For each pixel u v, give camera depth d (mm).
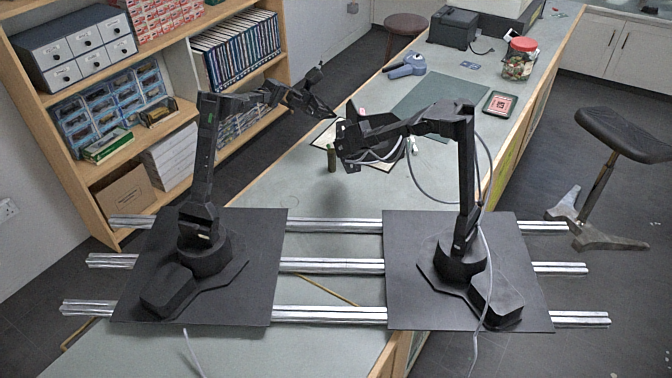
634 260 2313
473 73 1934
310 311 1053
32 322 2091
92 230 2417
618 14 3219
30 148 2030
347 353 1001
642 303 2123
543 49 2097
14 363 1941
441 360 1933
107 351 1010
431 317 1024
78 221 2389
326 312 1050
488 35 2204
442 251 1066
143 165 2389
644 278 2229
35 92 1725
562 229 1226
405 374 1647
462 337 2011
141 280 1110
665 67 3265
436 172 1454
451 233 1103
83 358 998
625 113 3322
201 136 1023
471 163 933
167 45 2177
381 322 1044
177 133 2519
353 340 1024
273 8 2856
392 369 1354
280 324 1057
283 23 2886
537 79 1890
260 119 3151
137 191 2417
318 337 1031
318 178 1439
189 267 1092
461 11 2102
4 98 1861
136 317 1033
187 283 1045
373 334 1034
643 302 2127
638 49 3293
